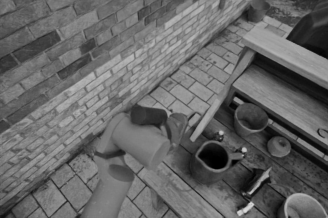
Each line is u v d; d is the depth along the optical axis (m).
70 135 1.559
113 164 0.442
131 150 0.383
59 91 1.225
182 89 2.160
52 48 1.031
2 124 1.068
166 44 1.836
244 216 0.729
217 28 2.525
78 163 1.723
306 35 1.390
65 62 1.136
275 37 0.687
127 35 1.386
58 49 1.057
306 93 0.715
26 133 1.223
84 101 1.451
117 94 1.721
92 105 1.553
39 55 1.002
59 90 1.221
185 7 1.716
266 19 2.837
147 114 0.379
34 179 1.550
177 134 0.500
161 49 1.821
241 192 0.760
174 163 0.825
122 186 0.399
